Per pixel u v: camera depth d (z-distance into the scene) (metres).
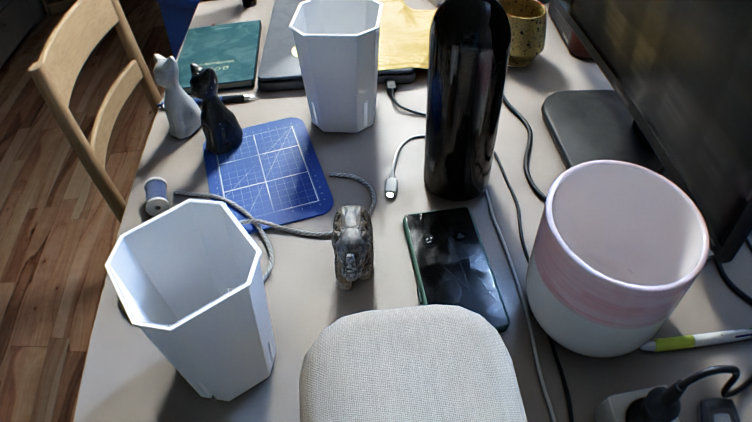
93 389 0.446
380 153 0.651
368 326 0.374
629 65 0.557
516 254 0.544
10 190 1.708
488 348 0.361
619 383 0.442
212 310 0.345
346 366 0.354
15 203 1.662
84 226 1.582
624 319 0.390
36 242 1.540
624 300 0.374
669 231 0.452
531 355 0.466
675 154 0.488
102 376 0.455
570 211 0.491
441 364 0.353
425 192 0.606
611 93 0.708
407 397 0.338
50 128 1.944
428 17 0.867
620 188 0.470
